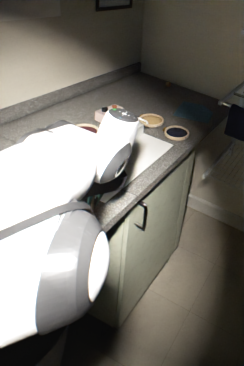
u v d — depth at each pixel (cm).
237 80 183.7
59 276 31.3
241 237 216.2
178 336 157.3
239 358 154.8
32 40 130.4
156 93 179.8
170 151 134.4
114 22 169.7
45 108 144.5
